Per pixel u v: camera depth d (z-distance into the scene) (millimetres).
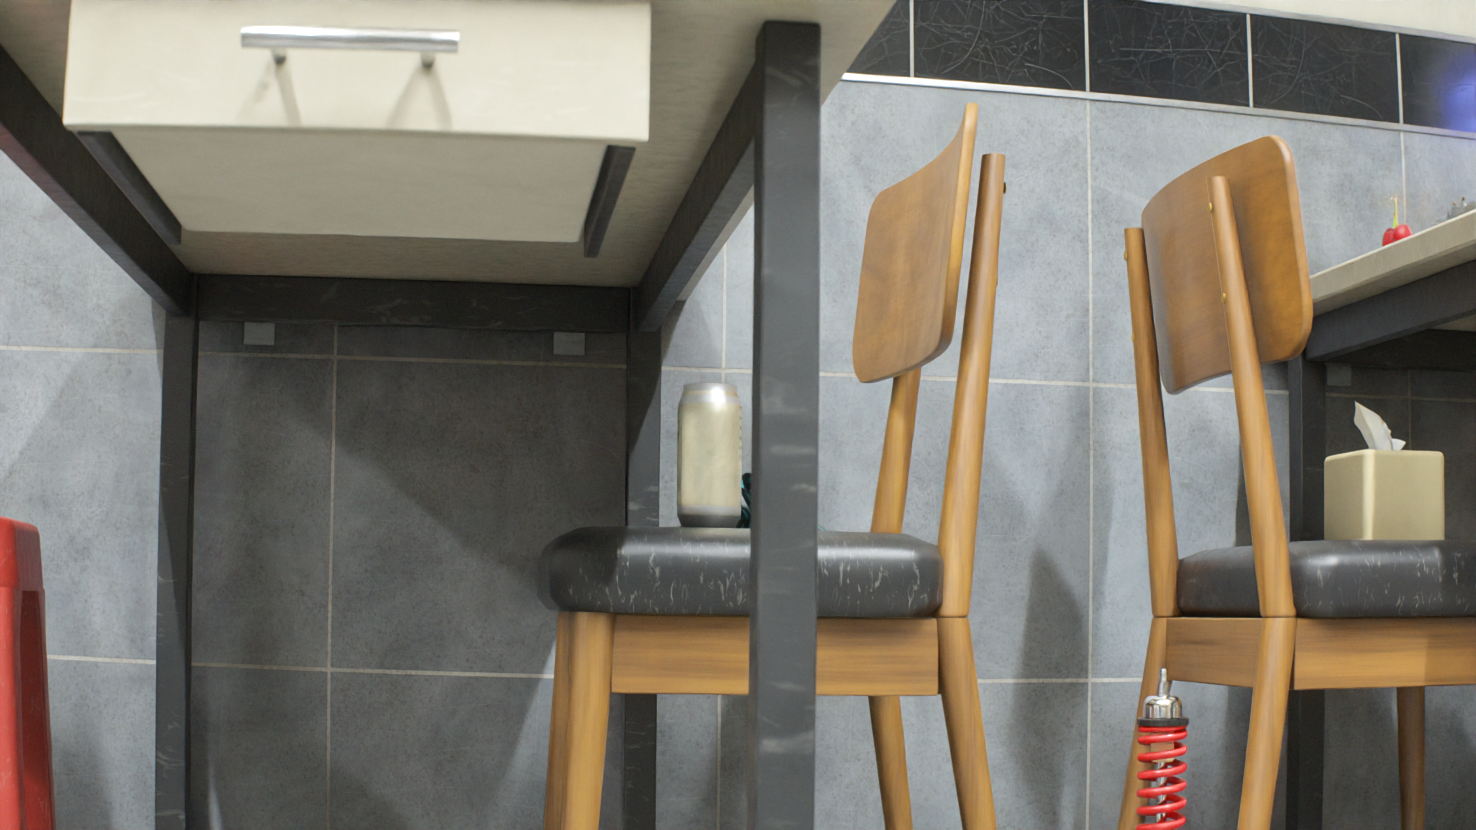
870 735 2357
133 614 2243
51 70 1322
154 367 2267
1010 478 2404
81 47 1113
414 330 2314
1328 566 1845
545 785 2299
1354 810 2441
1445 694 2471
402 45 1098
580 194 1344
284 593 2271
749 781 1209
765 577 1192
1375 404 2483
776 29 1217
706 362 2361
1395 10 2538
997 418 2407
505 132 1146
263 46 1088
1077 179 2443
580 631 1738
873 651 1779
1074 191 2442
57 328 2253
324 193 1345
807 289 1208
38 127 1376
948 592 1789
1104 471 2422
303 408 2289
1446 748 2466
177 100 1119
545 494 2323
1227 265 1909
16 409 2239
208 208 1396
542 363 2333
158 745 2142
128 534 2249
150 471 2258
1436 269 1988
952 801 2366
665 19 1221
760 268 1209
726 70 1337
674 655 1754
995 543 2395
